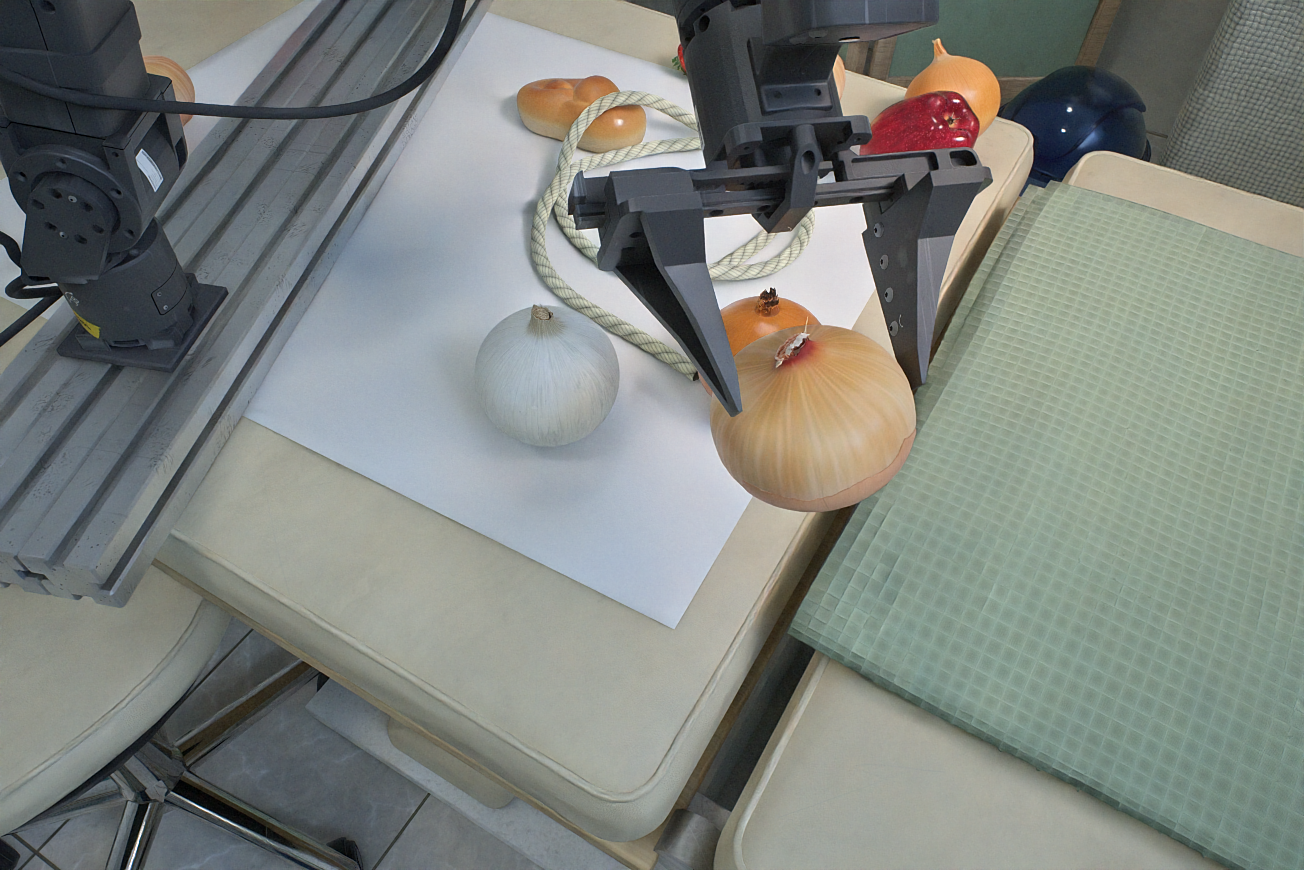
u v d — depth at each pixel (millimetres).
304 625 510
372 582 510
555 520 535
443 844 1080
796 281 670
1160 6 1752
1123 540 509
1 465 503
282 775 1125
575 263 677
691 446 572
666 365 615
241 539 527
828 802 442
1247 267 655
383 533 530
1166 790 431
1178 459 547
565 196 712
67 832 1080
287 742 1150
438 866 1065
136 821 972
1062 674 461
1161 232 677
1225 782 433
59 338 563
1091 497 526
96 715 655
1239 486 536
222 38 865
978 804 442
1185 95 1829
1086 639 471
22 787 628
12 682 661
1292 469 545
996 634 473
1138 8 1772
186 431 523
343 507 541
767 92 350
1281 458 550
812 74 352
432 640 489
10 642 678
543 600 505
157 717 684
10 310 635
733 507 544
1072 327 614
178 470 531
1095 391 577
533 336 515
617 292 658
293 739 1153
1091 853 430
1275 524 520
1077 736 445
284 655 1223
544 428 522
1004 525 512
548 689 473
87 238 471
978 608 482
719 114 363
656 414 588
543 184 735
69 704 656
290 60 768
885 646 473
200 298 577
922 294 369
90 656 676
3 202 704
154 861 1062
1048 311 625
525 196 725
